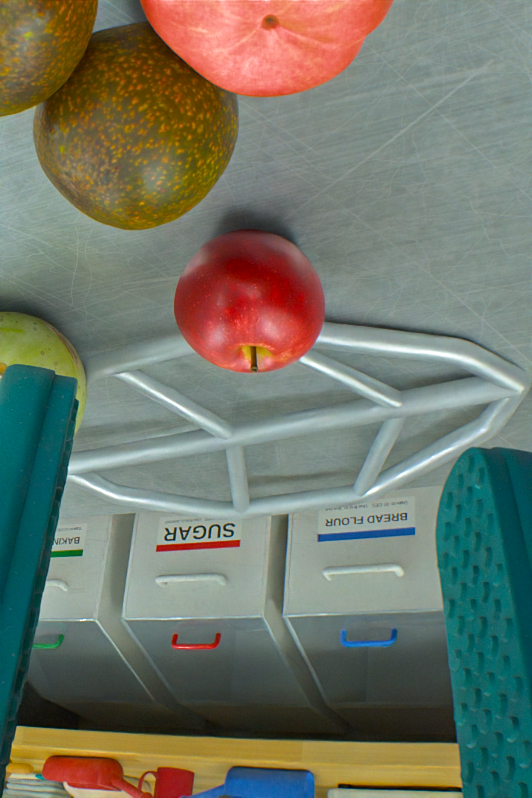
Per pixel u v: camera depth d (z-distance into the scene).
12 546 0.111
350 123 0.385
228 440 0.601
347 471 0.653
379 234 0.440
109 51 0.312
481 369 0.493
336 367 0.524
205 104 0.310
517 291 0.453
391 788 1.773
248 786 1.725
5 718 0.097
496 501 0.120
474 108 0.362
